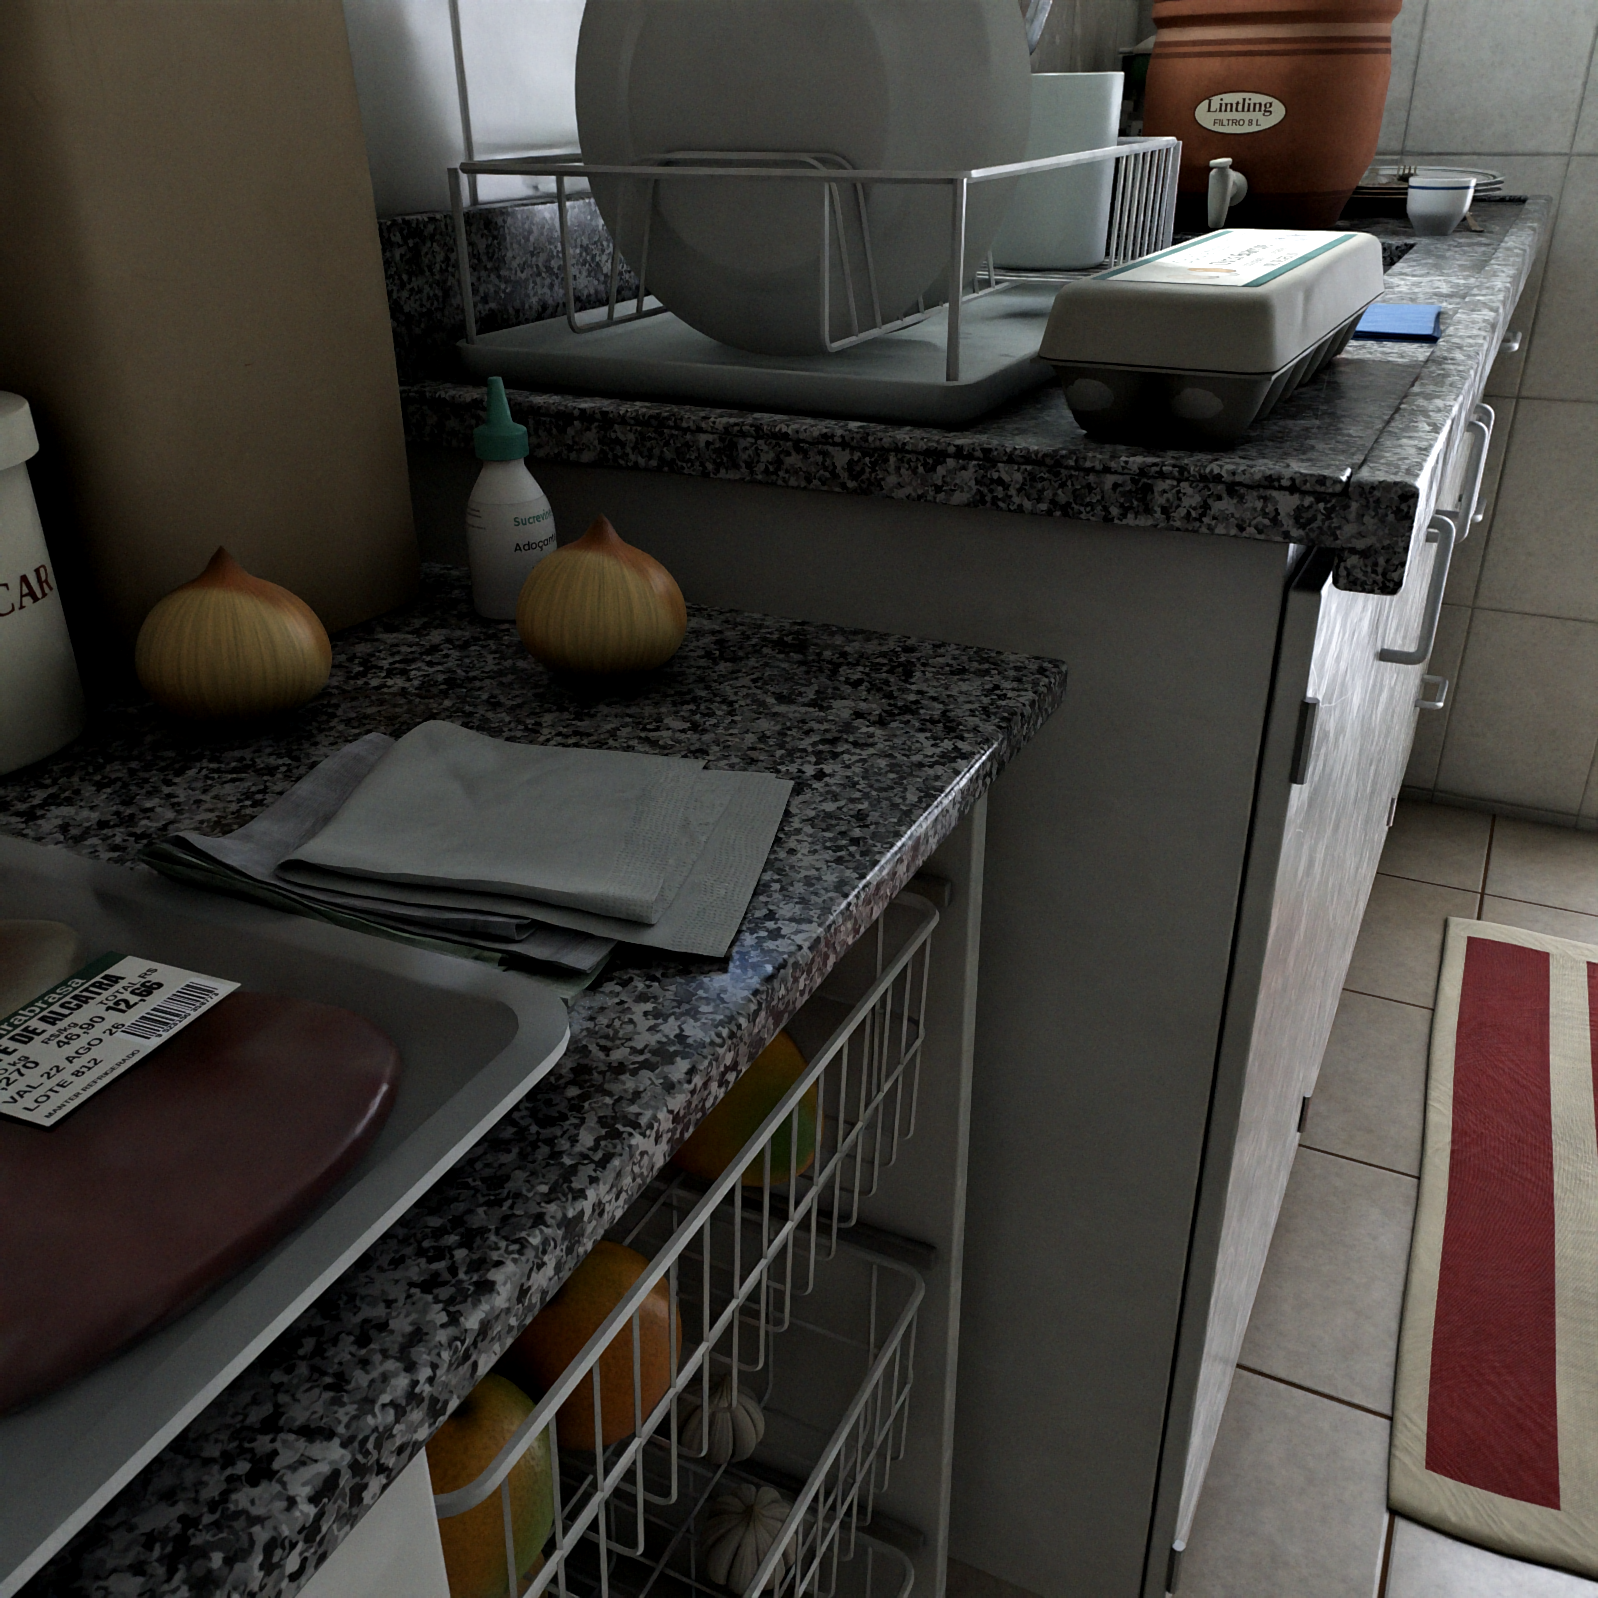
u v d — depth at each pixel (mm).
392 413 654
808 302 803
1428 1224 1435
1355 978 1836
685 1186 818
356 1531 293
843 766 522
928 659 618
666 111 780
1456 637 2159
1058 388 789
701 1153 629
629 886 423
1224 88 1465
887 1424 740
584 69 812
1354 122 1478
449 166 851
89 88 504
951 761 525
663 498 747
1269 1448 1210
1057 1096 791
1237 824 679
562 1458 535
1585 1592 1097
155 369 547
